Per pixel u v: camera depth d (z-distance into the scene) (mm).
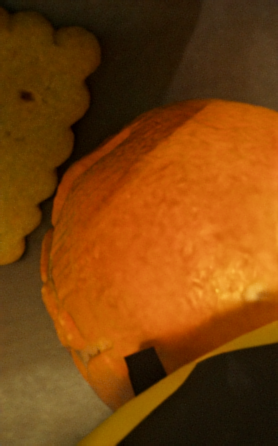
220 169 107
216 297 100
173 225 104
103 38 134
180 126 117
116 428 53
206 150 110
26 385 189
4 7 125
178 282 102
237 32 142
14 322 173
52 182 145
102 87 141
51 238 135
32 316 174
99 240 110
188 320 101
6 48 124
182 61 143
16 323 173
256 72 150
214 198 104
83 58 130
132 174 113
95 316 111
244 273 99
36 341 179
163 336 102
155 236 105
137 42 137
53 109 134
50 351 183
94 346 113
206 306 100
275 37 146
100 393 120
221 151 109
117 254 107
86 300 112
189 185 106
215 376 50
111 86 141
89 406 203
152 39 138
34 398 193
